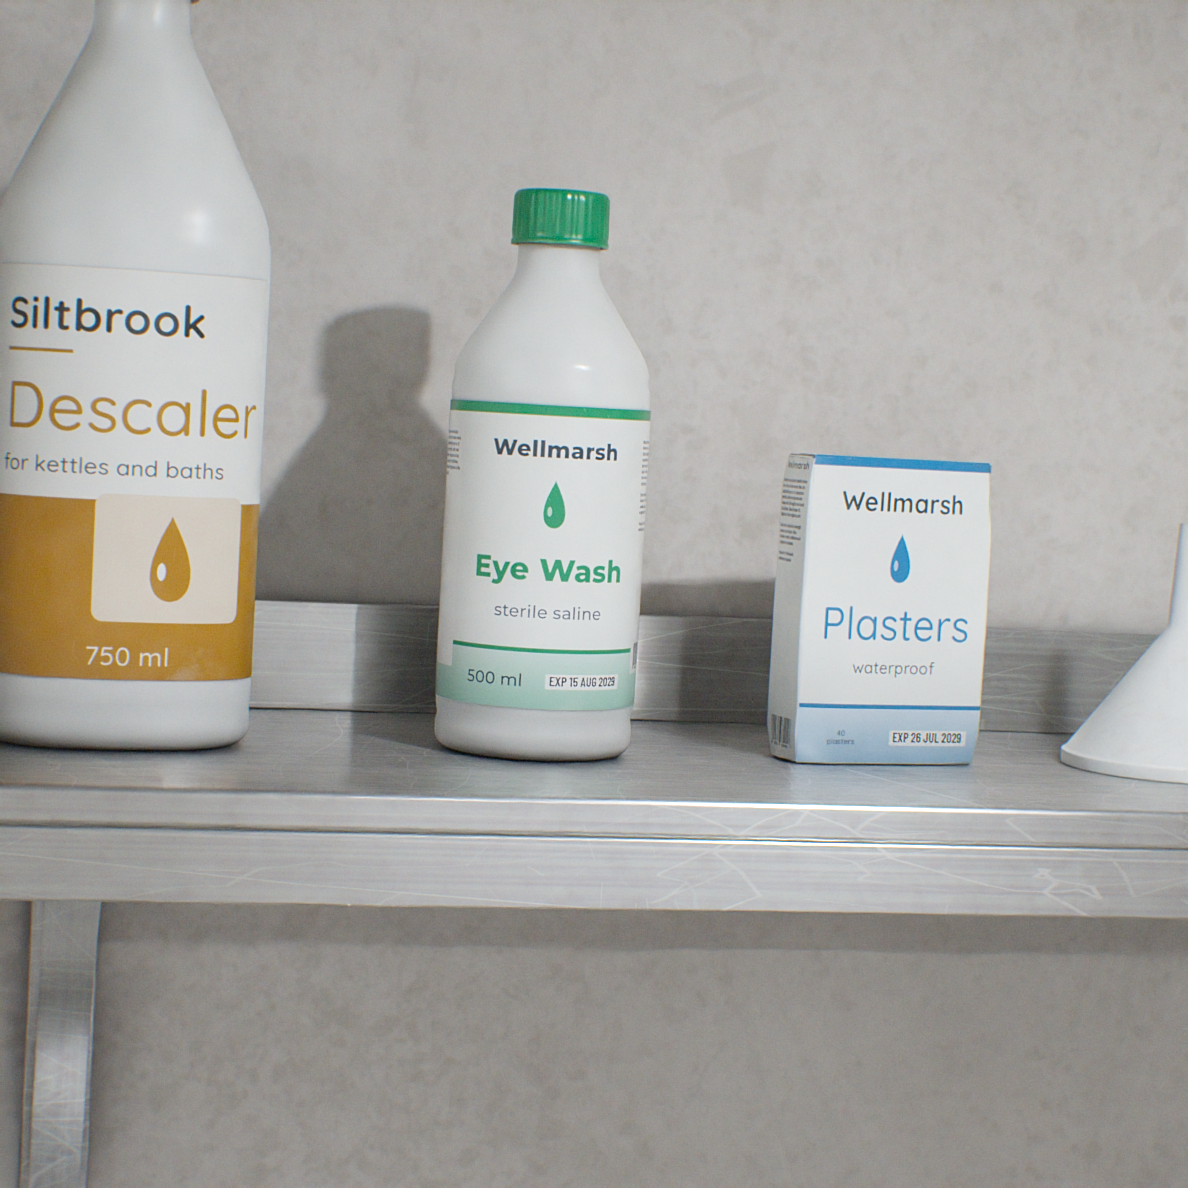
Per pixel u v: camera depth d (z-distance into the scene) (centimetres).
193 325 83.2
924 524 91.0
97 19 84.5
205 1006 98.5
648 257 99.6
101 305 82.3
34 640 83.1
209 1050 98.7
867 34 100.7
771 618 101.8
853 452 101.9
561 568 86.3
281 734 90.6
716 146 99.8
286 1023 99.2
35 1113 94.8
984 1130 105.3
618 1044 101.9
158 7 84.0
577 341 86.3
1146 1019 106.4
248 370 84.6
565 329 86.5
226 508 84.4
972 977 104.7
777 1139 103.6
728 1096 103.0
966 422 102.7
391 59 97.0
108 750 84.3
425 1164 100.7
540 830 79.8
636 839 80.5
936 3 101.1
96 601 83.0
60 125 83.3
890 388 102.0
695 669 100.7
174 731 84.2
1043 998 105.4
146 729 83.8
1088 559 104.2
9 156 94.5
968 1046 104.9
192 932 98.2
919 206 101.6
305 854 78.4
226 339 83.8
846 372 101.6
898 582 90.9
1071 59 102.4
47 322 82.3
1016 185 102.4
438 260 98.0
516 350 86.2
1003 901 83.0
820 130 100.6
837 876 81.8
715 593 101.2
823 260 101.0
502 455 86.2
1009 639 103.2
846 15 100.4
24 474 82.8
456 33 97.4
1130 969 106.1
